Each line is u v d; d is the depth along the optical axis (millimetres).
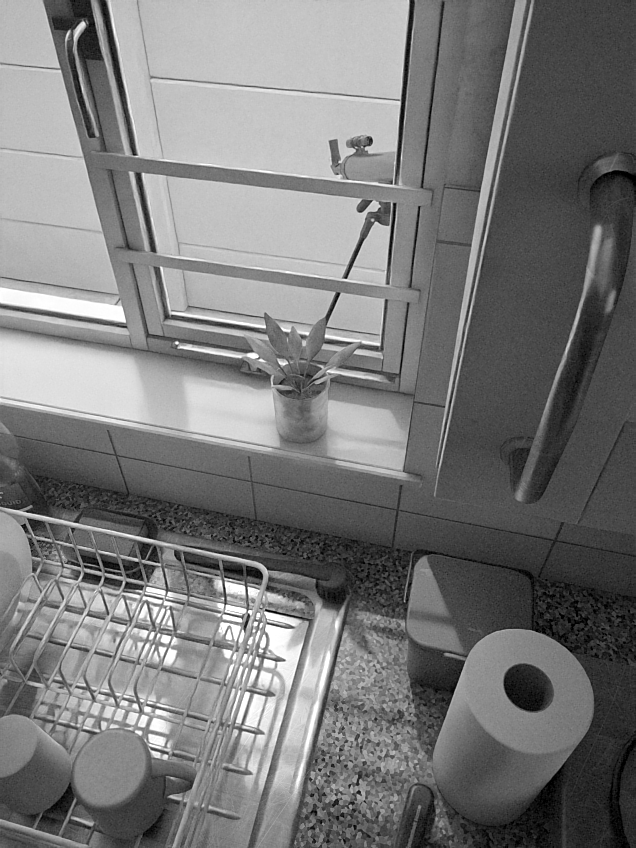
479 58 499
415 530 917
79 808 740
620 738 701
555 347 263
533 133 209
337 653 853
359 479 868
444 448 318
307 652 853
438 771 732
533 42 192
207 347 945
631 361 259
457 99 523
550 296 247
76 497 1024
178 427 886
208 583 923
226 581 844
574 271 238
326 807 735
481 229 258
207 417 898
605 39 187
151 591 920
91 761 659
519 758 570
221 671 843
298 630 880
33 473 1051
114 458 968
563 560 885
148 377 952
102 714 808
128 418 898
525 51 194
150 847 714
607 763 685
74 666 849
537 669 610
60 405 915
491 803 666
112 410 908
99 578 934
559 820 660
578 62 192
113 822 656
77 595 916
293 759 767
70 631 881
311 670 837
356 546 962
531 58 195
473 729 594
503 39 487
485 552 914
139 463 962
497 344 268
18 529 832
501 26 481
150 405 914
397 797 742
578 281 240
